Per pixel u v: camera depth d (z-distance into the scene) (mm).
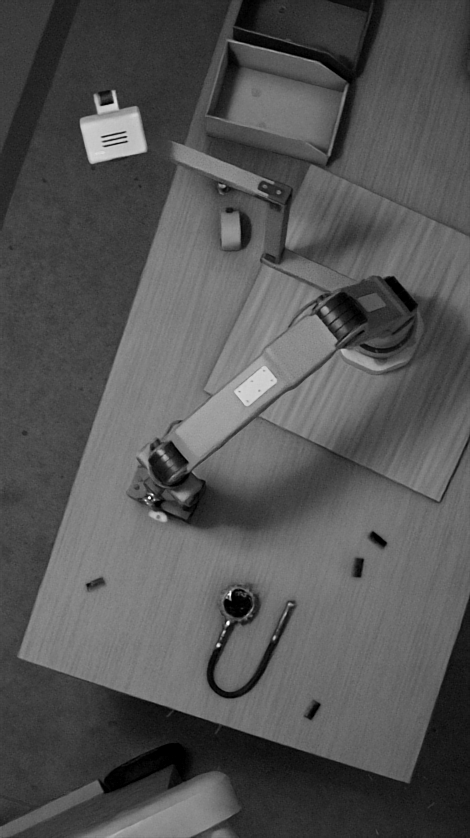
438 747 3564
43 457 3720
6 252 3777
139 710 3641
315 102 2869
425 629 2762
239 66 2890
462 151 2837
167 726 3631
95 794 3554
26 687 3672
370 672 2764
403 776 2740
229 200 2871
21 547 3705
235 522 2814
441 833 3543
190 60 3780
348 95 2869
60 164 3786
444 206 2831
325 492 2803
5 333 3758
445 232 2813
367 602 2777
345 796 3574
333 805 3575
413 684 2754
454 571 2766
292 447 2816
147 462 2451
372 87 2866
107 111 2239
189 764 3617
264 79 2883
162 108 3774
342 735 2758
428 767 3562
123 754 3634
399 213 2825
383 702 2757
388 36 2872
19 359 3749
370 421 2794
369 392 2799
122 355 2863
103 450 2850
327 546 2793
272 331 2827
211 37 3780
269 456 2819
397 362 2754
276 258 2703
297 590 2791
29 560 3700
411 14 2872
